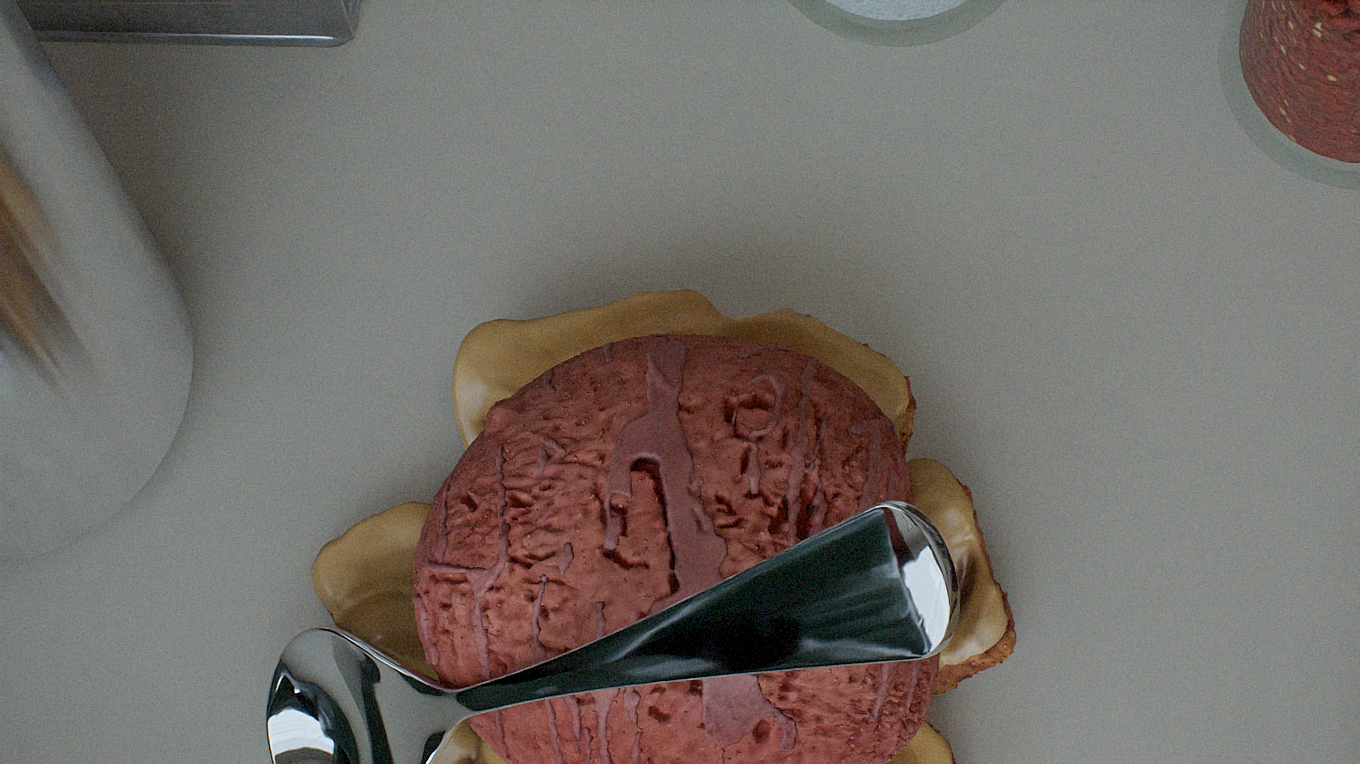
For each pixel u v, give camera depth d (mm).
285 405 500
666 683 440
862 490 449
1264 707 477
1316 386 491
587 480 446
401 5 520
